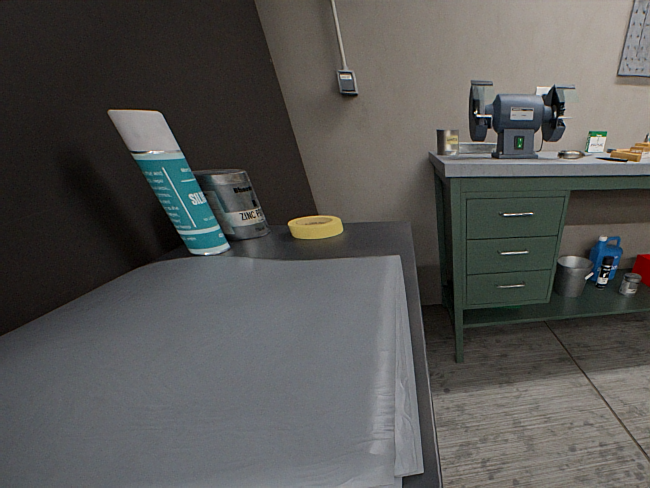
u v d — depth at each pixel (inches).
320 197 63.50
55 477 7.47
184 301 14.66
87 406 9.07
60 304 15.93
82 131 18.07
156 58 24.45
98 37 19.77
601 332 73.88
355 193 64.26
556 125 44.29
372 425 9.31
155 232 22.38
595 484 42.08
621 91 62.01
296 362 11.68
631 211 78.68
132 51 22.25
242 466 8.06
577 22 54.30
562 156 48.63
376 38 50.80
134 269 18.68
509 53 55.14
